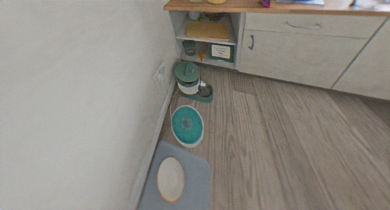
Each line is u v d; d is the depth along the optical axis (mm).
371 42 562
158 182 559
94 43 368
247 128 718
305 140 646
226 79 1019
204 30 1061
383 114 703
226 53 976
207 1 834
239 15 772
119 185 456
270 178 551
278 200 501
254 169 579
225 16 1266
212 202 514
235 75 1043
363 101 771
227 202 510
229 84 976
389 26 512
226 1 789
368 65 616
